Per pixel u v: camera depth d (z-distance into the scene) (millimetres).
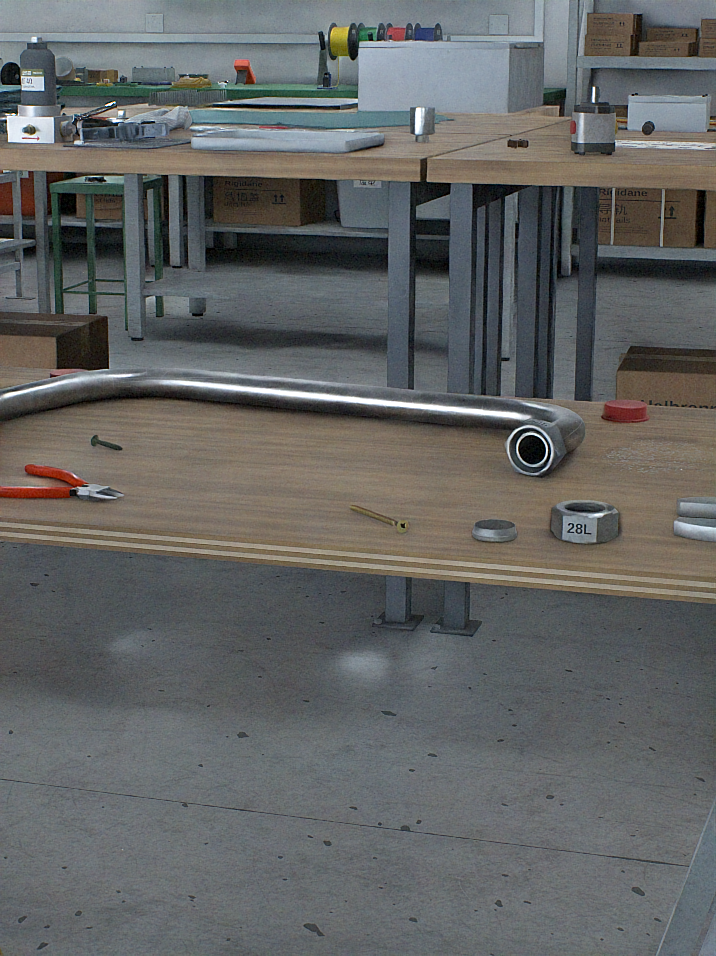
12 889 2318
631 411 1656
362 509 1337
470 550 1249
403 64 5888
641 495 1398
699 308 7170
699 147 3407
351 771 2693
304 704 2958
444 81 5864
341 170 3128
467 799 2597
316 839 2466
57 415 1673
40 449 1539
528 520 1326
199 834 2479
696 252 7919
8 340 3738
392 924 2233
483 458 1515
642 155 3190
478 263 3775
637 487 1423
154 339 6391
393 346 3227
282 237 8922
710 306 7224
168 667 3125
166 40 8838
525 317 3773
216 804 2576
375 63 5913
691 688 3039
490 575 1232
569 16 7838
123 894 2306
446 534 1288
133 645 3235
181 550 1292
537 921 2243
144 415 1675
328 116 4417
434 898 2301
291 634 3298
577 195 8478
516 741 2809
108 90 8128
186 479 1440
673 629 3337
